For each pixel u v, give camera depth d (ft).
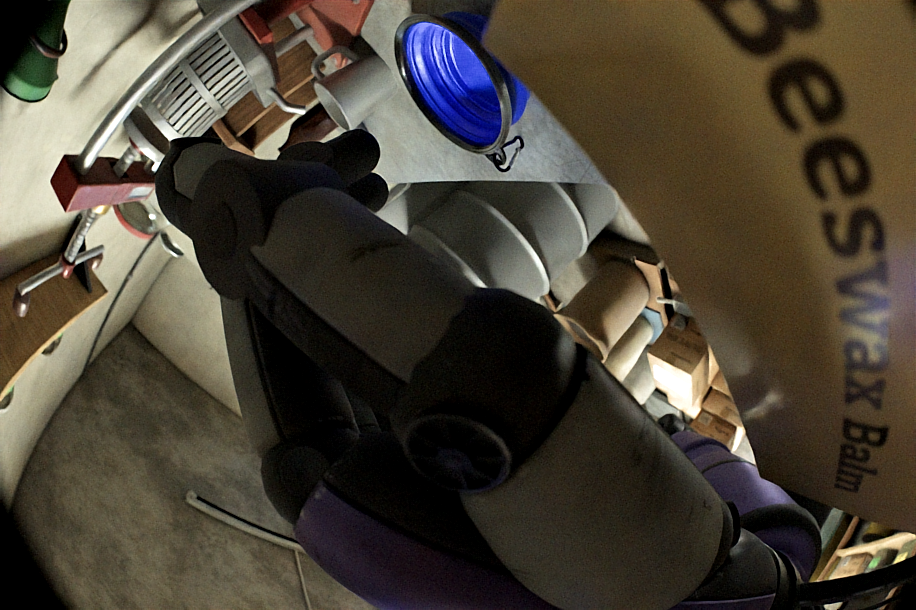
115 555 1.218
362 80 1.085
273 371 0.211
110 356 3.965
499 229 3.966
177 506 3.403
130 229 1.296
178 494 3.659
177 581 2.013
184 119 0.756
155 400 4.808
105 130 0.440
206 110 0.829
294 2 0.852
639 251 4.977
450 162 1.458
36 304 0.609
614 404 0.170
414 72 0.809
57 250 0.962
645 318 5.786
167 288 5.866
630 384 6.112
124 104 0.457
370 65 1.088
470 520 0.172
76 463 1.598
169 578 1.914
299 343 0.173
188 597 1.923
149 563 1.780
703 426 4.386
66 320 0.925
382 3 0.785
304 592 4.246
